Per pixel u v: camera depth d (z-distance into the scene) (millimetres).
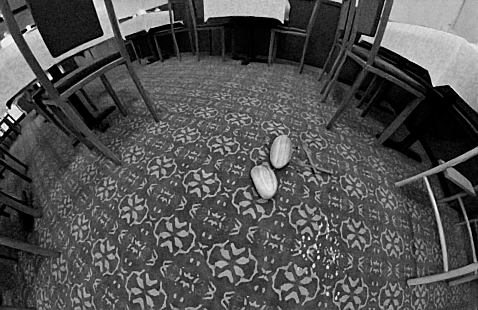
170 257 414
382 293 278
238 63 1513
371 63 395
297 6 1080
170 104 960
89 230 440
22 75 196
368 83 1131
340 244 415
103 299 297
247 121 809
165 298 334
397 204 472
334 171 600
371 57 378
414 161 629
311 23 884
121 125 851
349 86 1279
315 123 809
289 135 740
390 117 950
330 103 979
